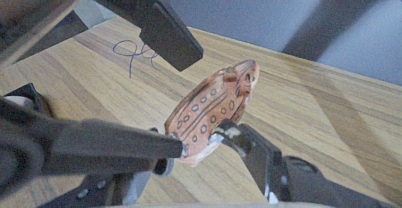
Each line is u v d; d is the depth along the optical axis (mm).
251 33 427
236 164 214
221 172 207
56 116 286
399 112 267
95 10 1451
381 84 317
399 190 186
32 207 185
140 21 54
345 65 345
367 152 220
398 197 181
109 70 386
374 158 214
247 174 205
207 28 515
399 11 236
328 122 257
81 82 355
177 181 201
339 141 233
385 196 182
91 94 325
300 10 314
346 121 258
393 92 300
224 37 495
